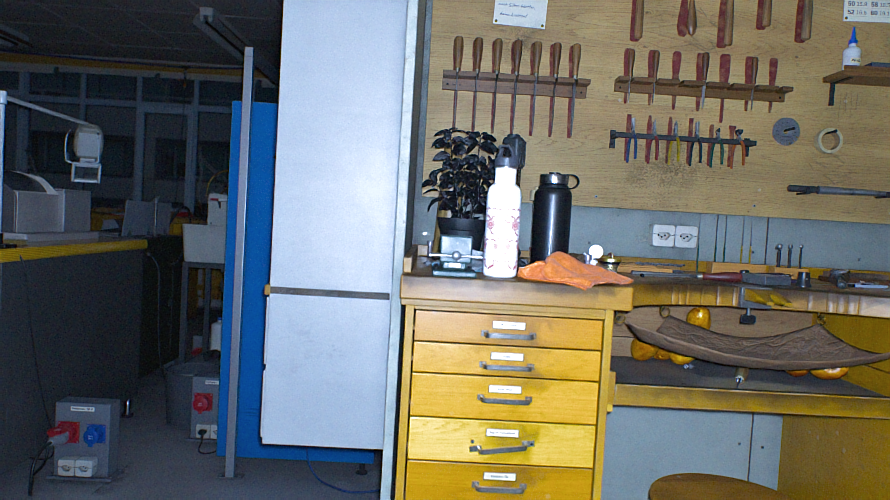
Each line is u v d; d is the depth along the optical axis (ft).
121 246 10.356
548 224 5.216
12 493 8.061
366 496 8.572
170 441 10.148
